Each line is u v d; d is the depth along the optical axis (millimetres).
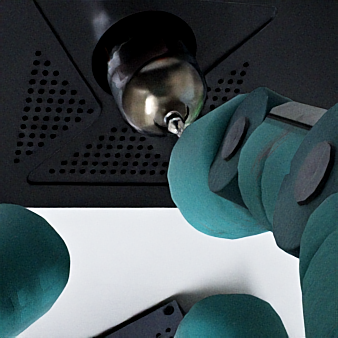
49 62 242
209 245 365
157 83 228
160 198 281
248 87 264
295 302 402
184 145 158
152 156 271
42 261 166
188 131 161
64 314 367
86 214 337
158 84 228
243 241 369
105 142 263
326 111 113
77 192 271
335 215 97
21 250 164
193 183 153
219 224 155
